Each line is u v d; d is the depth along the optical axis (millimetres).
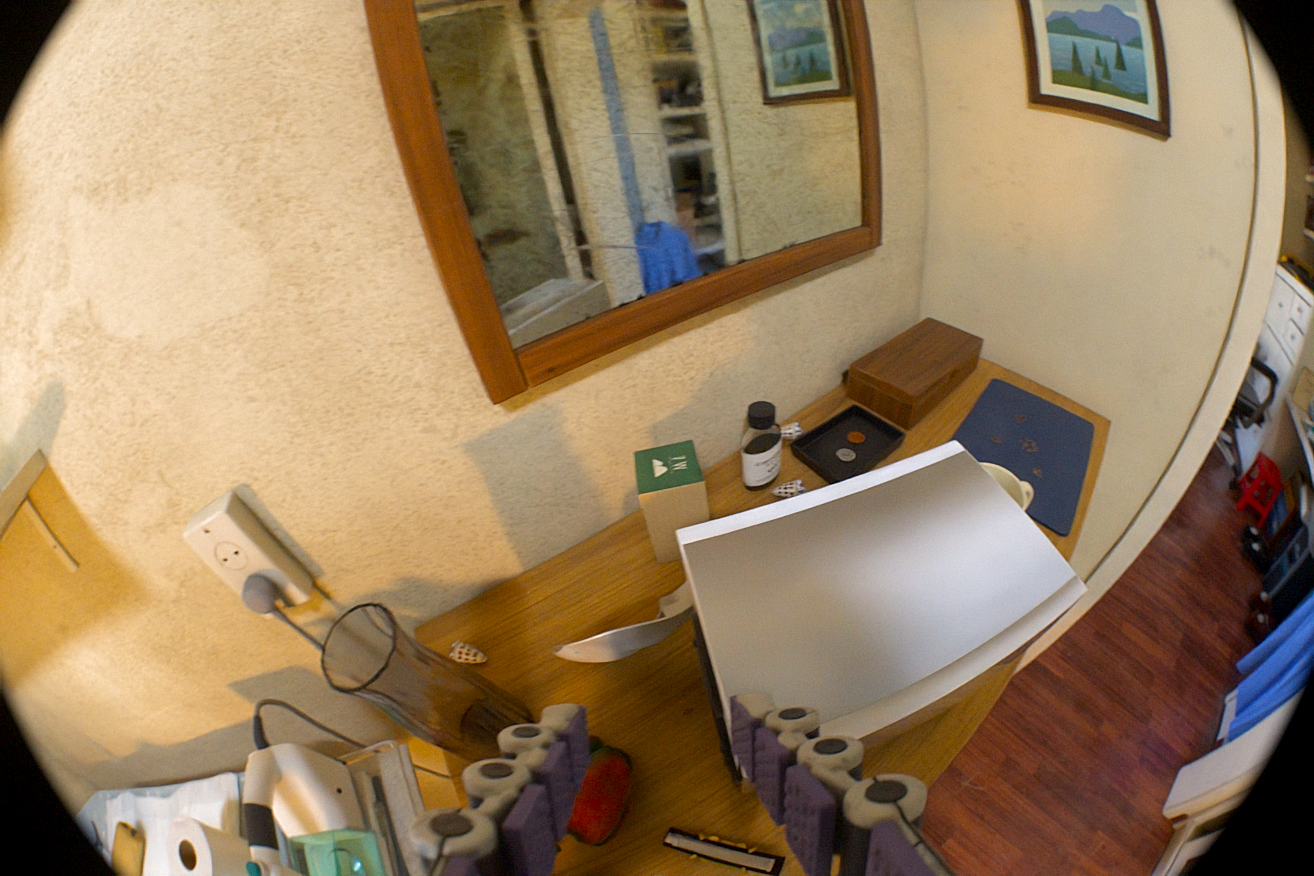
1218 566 514
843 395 635
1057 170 369
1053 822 353
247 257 199
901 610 158
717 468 558
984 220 530
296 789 181
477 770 62
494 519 418
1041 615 127
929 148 550
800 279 509
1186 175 168
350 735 426
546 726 92
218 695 271
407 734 491
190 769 235
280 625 312
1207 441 242
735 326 483
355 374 285
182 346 185
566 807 70
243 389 231
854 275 569
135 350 155
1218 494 712
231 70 123
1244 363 156
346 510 321
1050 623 124
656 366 446
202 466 223
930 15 385
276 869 86
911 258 646
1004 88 369
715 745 277
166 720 208
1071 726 554
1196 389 258
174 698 221
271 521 278
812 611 171
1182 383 283
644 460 421
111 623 153
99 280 111
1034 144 380
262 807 131
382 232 254
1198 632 430
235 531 235
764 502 494
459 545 407
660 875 186
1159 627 576
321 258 235
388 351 294
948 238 611
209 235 172
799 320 541
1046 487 383
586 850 209
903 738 238
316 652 349
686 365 468
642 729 300
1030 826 388
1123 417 406
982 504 189
